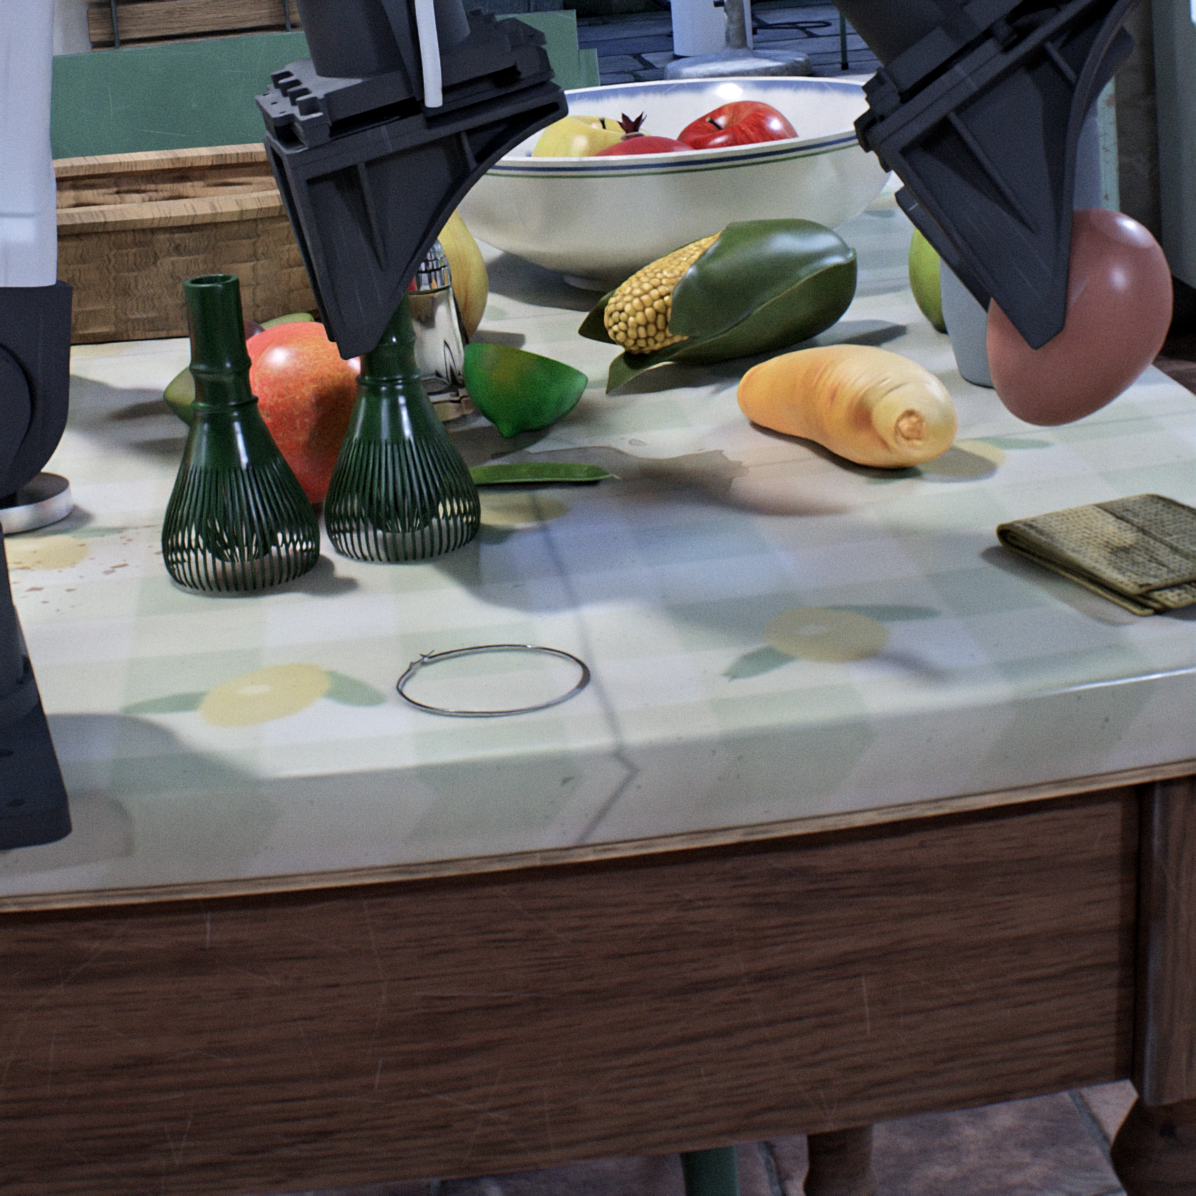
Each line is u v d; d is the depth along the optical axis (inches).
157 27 158.33
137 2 159.64
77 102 68.64
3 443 28.90
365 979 30.98
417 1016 31.10
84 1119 31.06
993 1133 70.48
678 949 31.18
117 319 52.10
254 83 69.12
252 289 52.06
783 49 329.79
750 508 37.32
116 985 30.79
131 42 160.01
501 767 28.78
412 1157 31.42
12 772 28.20
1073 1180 67.16
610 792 28.91
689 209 49.70
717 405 43.31
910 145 30.96
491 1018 31.17
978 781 29.20
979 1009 31.62
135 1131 31.13
